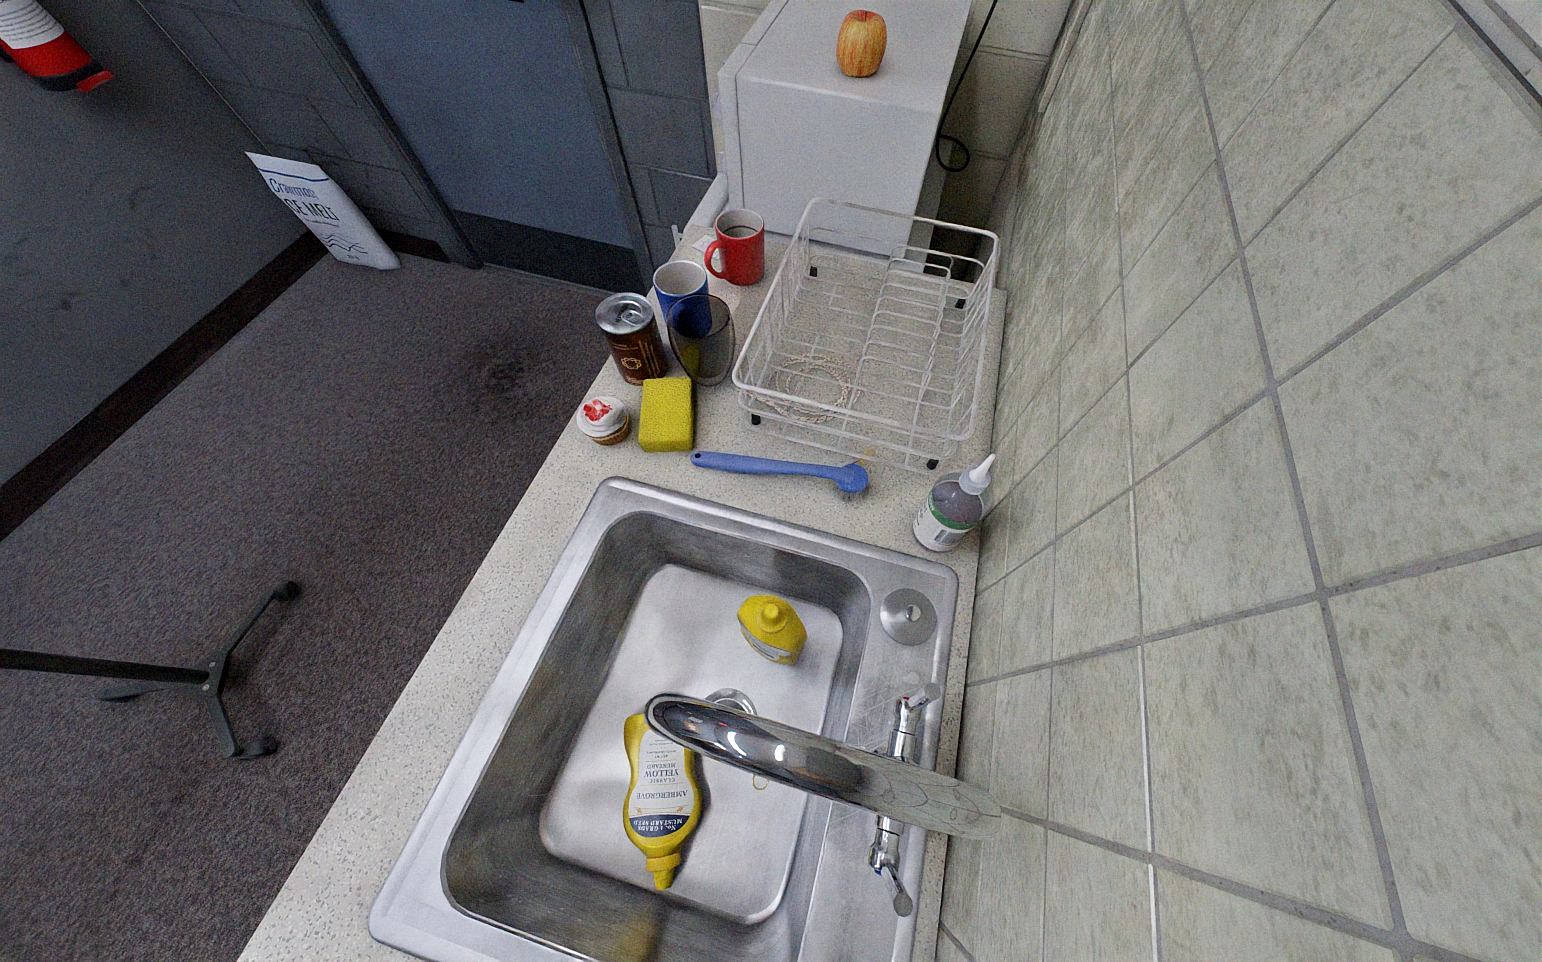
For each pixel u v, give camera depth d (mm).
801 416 726
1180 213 369
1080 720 327
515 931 446
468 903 461
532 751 579
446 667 548
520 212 1837
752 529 636
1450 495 160
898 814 204
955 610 597
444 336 1945
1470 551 152
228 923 1107
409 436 1723
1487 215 170
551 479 663
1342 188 232
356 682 1348
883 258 975
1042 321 633
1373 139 223
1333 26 265
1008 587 511
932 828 211
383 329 1952
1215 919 200
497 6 1266
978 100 1136
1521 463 145
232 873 1148
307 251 2080
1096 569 355
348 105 1612
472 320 1990
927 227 1026
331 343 1910
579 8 1184
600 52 1266
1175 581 273
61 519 1540
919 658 567
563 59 1333
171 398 1766
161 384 1756
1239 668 219
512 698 534
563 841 614
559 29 1273
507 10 1268
